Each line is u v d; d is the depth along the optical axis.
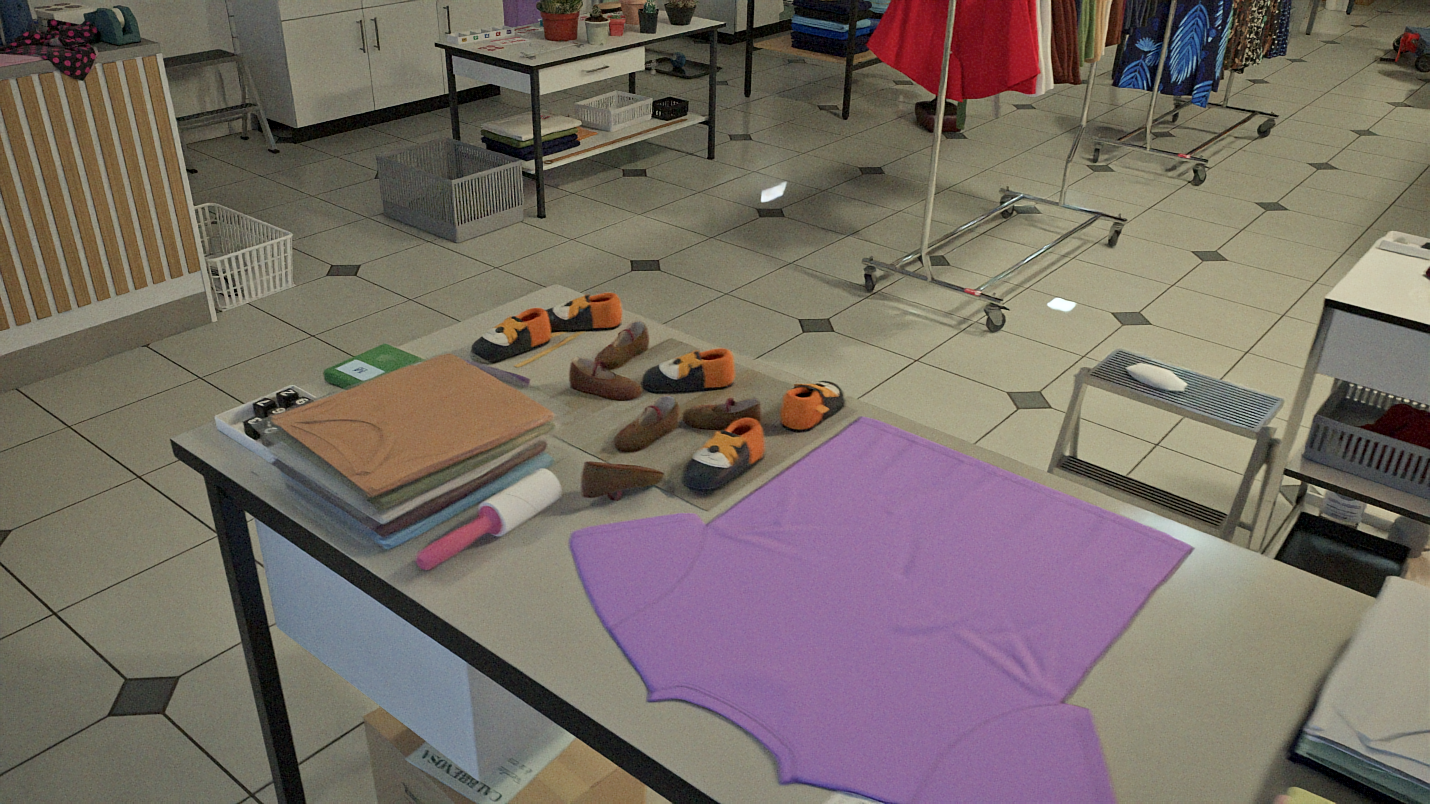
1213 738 1.176
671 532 1.459
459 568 1.394
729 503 1.527
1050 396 3.592
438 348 1.906
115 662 2.470
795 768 1.124
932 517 1.500
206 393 3.500
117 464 3.146
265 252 4.261
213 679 2.431
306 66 5.552
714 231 4.780
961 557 1.426
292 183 5.195
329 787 2.185
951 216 4.994
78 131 3.394
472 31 4.914
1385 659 1.185
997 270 4.474
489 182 4.622
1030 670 1.251
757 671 1.238
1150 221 4.989
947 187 5.334
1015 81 3.511
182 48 5.500
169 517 2.936
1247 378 3.724
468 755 1.562
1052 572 1.404
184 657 2.488
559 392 1.780
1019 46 3.479
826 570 1.398
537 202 4.845
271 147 5.568
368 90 5.859
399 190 4.719
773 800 1.094
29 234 3.391
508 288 4.230
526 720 1.609
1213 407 2.635
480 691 1.508
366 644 1.642
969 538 1.462
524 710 1.597
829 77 7.133
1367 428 2.506
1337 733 1.095
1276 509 3.069
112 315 3.662
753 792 1.102
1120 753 1.155
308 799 2.159
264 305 4.058
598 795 1.914
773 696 1.209
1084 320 4.087
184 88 5.570
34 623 2.576
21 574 2.724
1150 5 4.242
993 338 3.945
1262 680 1.252
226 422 1.672
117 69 3.421
